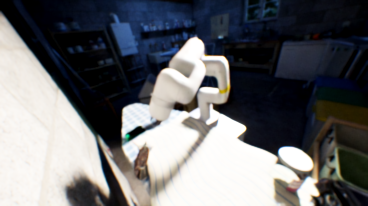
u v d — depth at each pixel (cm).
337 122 87.6
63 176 25.2
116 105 283.5
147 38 362.7
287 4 280.2
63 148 32.6
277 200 32.4
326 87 137.1
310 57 236.9
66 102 69.3
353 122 83.3
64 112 53.5
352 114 97.2
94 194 34.0
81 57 268.2
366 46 134.8
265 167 40.1
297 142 138.0
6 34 42.4
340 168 75.2
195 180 39.5
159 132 61.6
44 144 25.4
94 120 182.4
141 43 354.1
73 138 45.0
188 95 32.0
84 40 264.3
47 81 57.5
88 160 46.5
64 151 32.1
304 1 260.9
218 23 408.6
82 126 73.2
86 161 43.7
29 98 30.8
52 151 26.8
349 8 227.1
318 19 258.2
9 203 13.0
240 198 33.8
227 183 37.5
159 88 32.7
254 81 295.7
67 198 22.3
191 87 32.2
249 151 45.8
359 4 218.5
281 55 267.3
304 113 177.3
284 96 222.8
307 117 168.2
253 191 34.8
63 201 20.9
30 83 36.9
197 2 430.5
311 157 120.0
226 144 49.9
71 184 26.2
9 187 13.9
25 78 35.6
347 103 109.6
